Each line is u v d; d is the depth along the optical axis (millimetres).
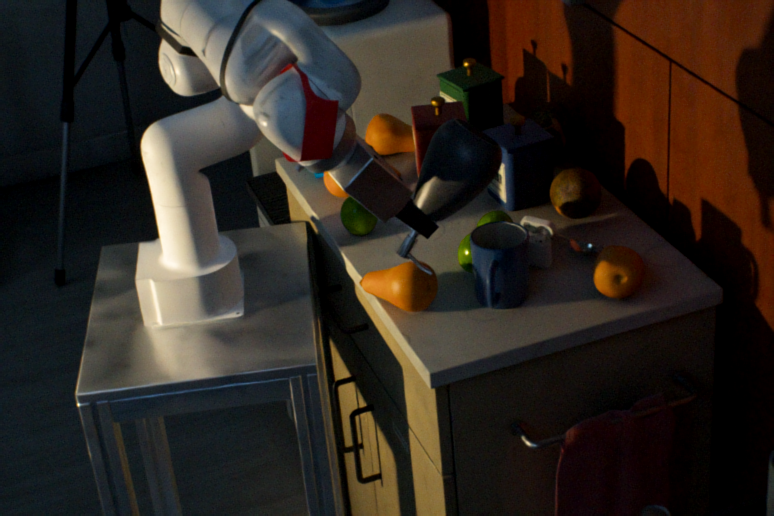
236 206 3910
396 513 2109
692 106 1837
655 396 1823
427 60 2397
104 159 4205
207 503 2812
